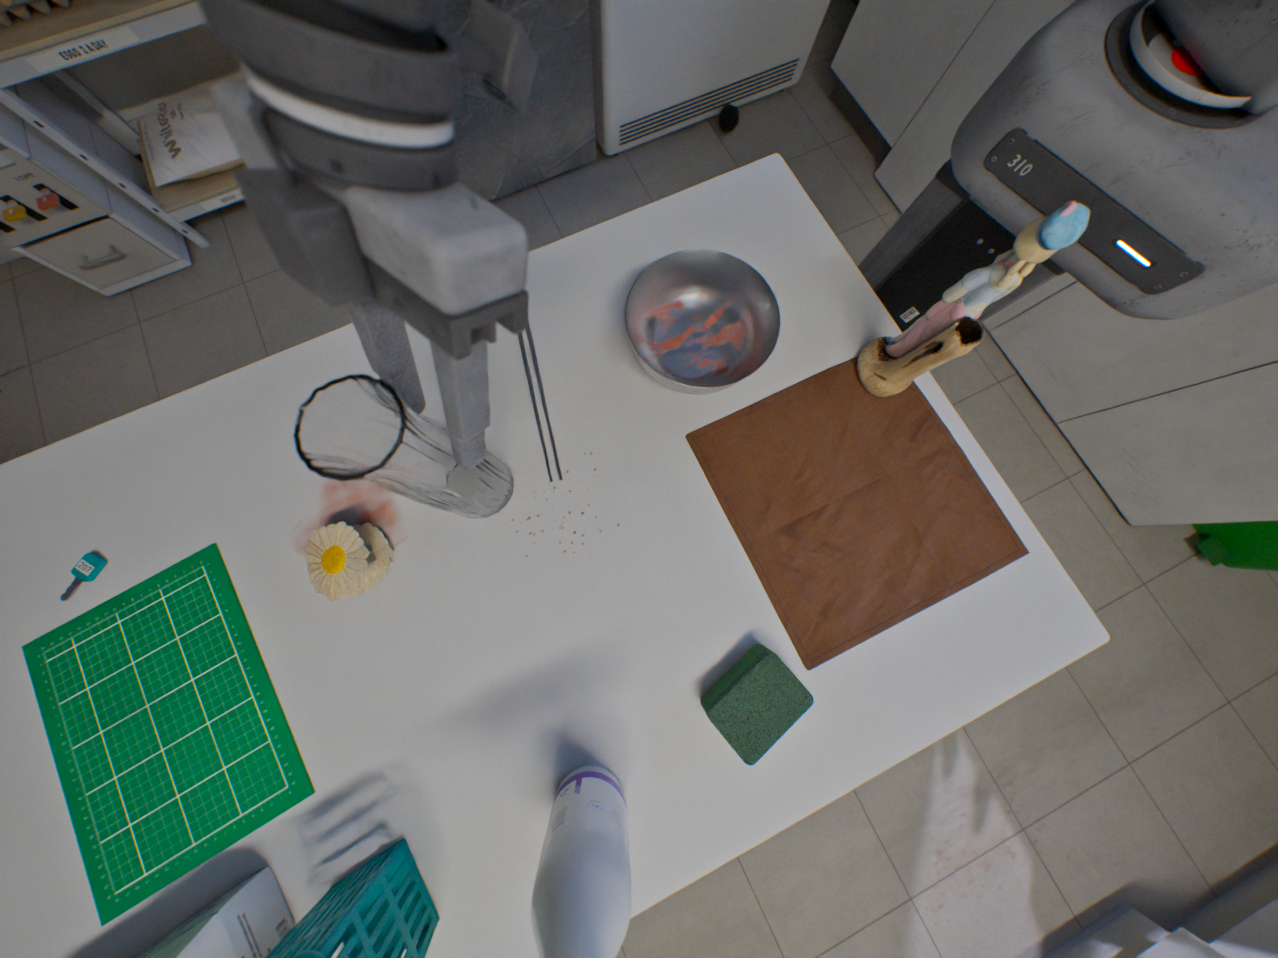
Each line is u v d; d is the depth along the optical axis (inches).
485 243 5.01
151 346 48.67
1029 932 37.06
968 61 39.96
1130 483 42.65
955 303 12.74
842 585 15.02
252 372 16.70
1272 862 38.14
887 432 16.24
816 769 13.81
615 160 54.52
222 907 11.61
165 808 13.40
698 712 14.16
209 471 15.84
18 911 12.90
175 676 14.22
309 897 13.00
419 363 16.81
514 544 15.31
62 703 14.03
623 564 15.18
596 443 16.14
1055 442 46.66
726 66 49.04
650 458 16.02
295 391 16.54
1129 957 34.33
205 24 43.37
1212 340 33.49
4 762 13.75
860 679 14.39
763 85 53.68
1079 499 45.30
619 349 16.98
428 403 16.46
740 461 15.97
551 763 13.81
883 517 15.54
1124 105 9.82
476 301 5.48
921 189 48.98
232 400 16.45
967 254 19.66
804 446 16.11
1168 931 37.05
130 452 15.99
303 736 13.95
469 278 5.10
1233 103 9.42
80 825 13.29
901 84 46.12
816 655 14.52
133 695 14.09
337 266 5.28
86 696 14.08
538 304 17.40
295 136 4.28
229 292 50.21
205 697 14.09
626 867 10.22
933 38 41.69
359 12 3.68
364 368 16.76
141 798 13.45
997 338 48.39
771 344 14.29
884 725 14.09
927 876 37.92
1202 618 42.75
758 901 37.47
